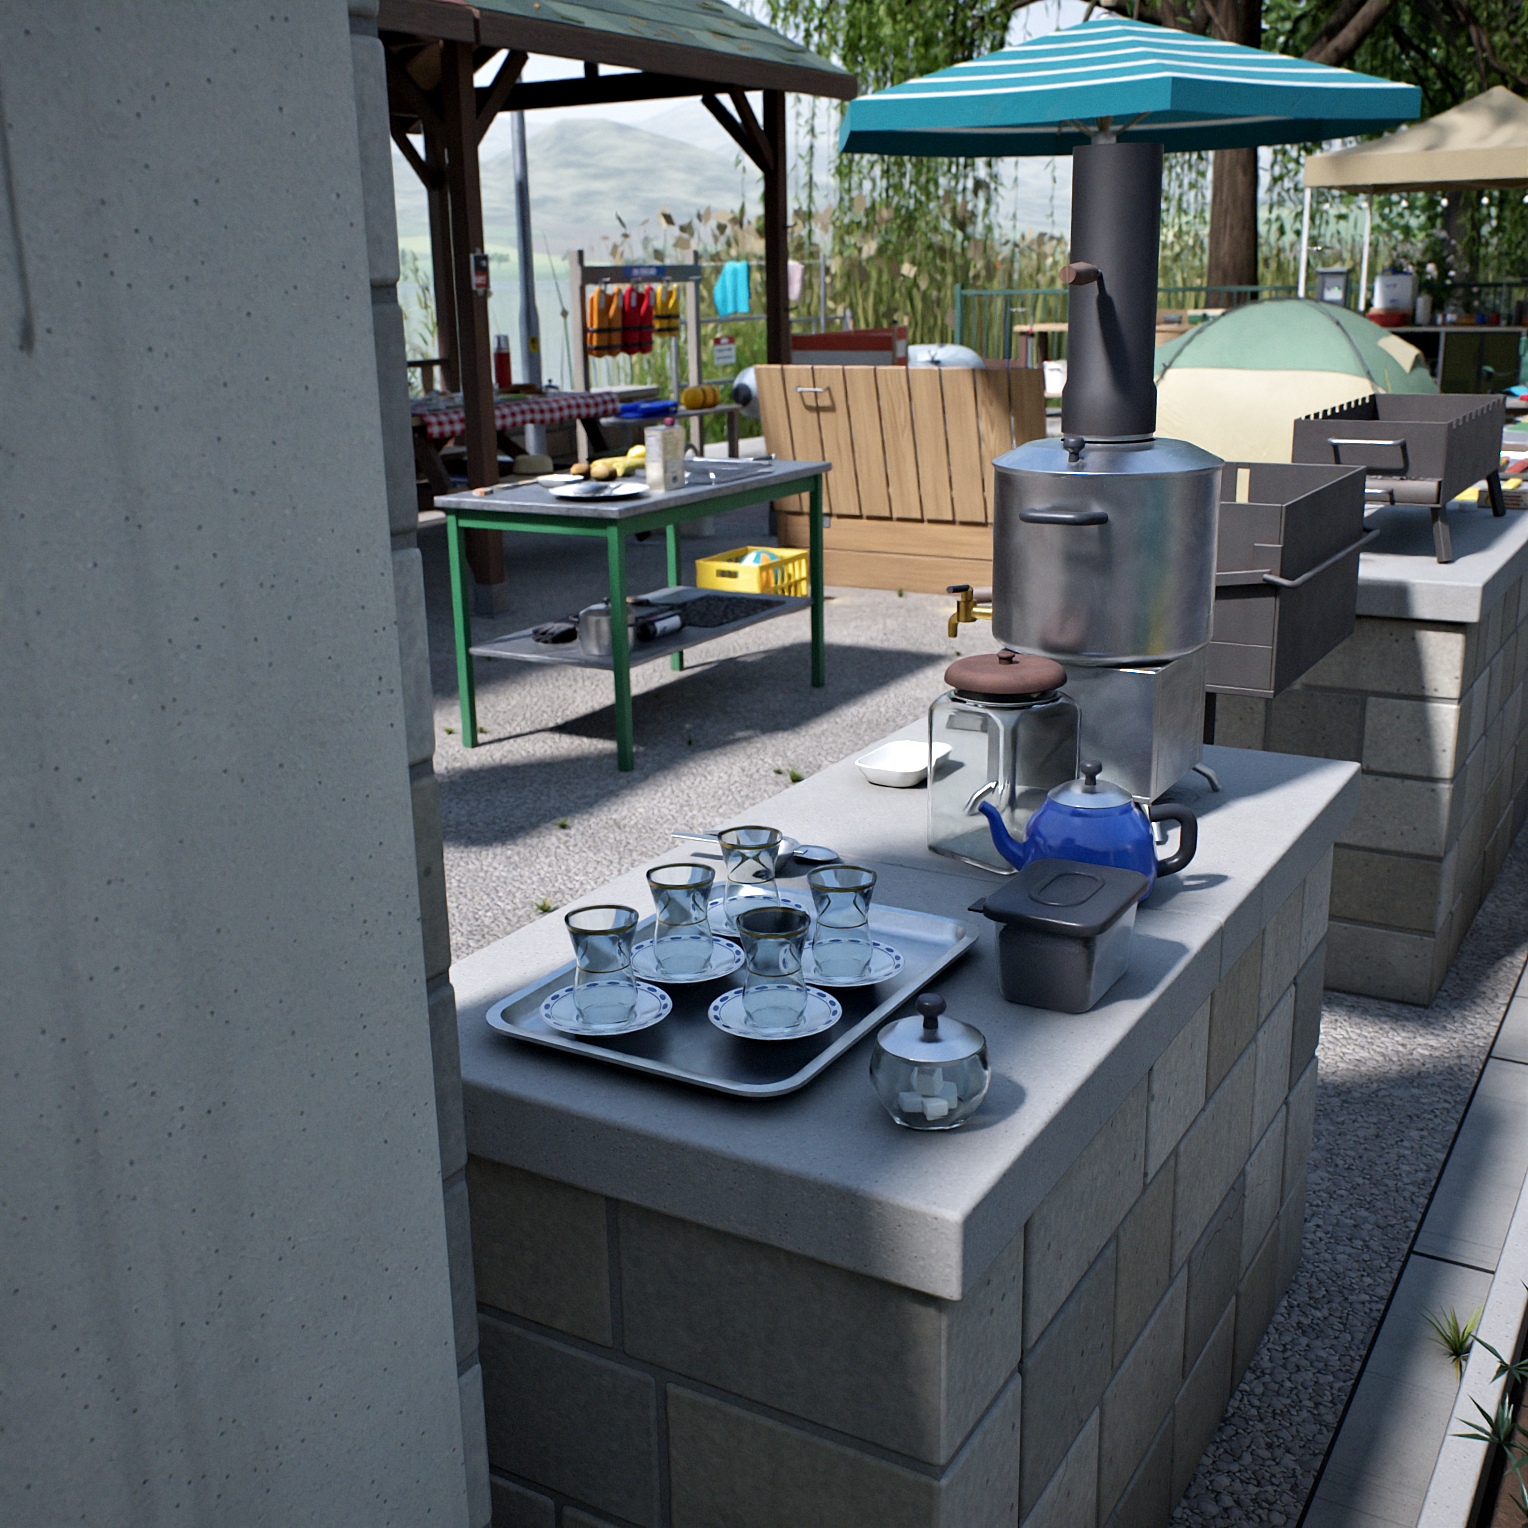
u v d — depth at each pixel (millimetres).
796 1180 1213
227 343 906
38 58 790
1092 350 1843
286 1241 1029
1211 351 9721
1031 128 6922
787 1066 1362
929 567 7258
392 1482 1145
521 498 4776
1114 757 1892
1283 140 6609
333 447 981
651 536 9061
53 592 833
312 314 955
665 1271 1332
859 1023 1394
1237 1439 2012
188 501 896
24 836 835
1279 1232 2203
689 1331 1335
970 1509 1297
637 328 11304
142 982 910
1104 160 1786
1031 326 11785
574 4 6894
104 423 846
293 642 973
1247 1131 1958
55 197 807
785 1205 1224
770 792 4554
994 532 1933
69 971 868
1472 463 3309
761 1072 1353
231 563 927
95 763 866
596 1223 1358
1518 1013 3128
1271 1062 2025
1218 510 1880
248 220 908
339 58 949
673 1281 1330
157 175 854
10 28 776
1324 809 2002
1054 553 1840
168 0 847
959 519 7107
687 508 4874
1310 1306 2265
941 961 1516
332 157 953
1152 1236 1662
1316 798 2025
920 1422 1239
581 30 6565
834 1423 1281
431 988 1132
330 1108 1048
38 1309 878
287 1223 1028
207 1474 996
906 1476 1258
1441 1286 2302
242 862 960
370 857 1051
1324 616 2648
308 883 1007
